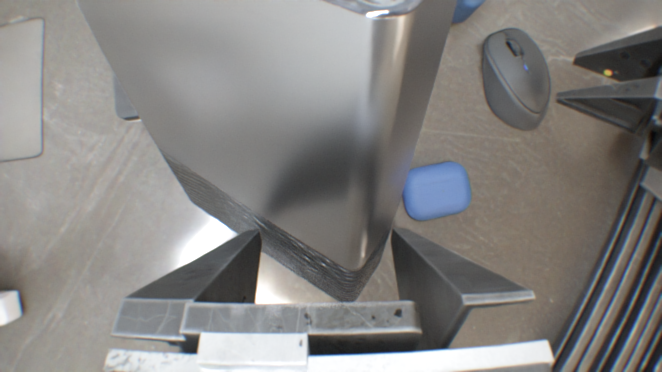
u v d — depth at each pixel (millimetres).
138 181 329
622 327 355
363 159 90
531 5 369
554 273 362
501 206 358
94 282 322
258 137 112
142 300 87
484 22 363
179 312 85
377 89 71
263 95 93
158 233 329
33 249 317
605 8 379
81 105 326
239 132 117
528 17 368
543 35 369
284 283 338
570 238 365
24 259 316
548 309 360
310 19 65
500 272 356
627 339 338
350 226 122
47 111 322
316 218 133
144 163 330
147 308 85
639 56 266
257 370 75
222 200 191
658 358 344
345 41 64
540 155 364
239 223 204
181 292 93
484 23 363
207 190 197
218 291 108
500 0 366
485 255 355
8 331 311
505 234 358
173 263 329
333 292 198
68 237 321
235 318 80
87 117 326
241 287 139
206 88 108
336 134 87
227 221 218
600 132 372
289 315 80
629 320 354
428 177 329
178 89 120
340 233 130
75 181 323
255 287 167
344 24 62
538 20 369
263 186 140
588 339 331
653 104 252
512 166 361
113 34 119
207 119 125
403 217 349
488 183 358
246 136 116
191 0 80
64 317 318
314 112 86
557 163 366
